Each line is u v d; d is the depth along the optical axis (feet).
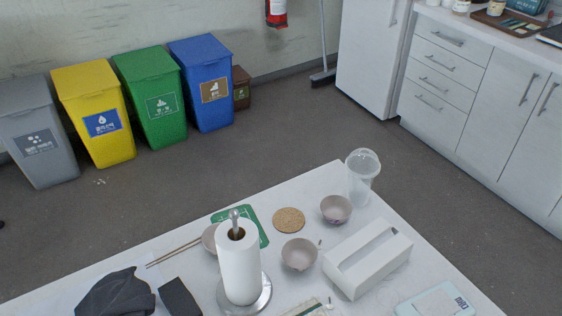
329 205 4.015
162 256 3.628
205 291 3.383
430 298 3.153
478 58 6.633
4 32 6.971
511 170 6.850
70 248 6.654
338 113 9.524
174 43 8.383
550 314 5.795
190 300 3.158
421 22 7.376
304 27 10.239
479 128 7.102
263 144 8.662
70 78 7.315
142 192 7.600
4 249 6.649
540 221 6.972
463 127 7.396
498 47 6.119
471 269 6.339
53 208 7.309
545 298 5.979
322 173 4.457
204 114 8.588
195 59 7.863
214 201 7.423
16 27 7.018
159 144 8.449
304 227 3.889
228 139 8.794
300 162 8.225
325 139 8.787
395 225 3.907
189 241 3.769
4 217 7.157
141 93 7.502
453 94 7.325
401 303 3.160
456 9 6.678
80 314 3.229
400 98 8.563
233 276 2.955
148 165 8.166
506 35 6.153
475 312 3.113
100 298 3.306
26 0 6.873
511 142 6.660
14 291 6.082
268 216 3.994
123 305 3.172
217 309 3.264
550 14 6.540
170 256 3.630
